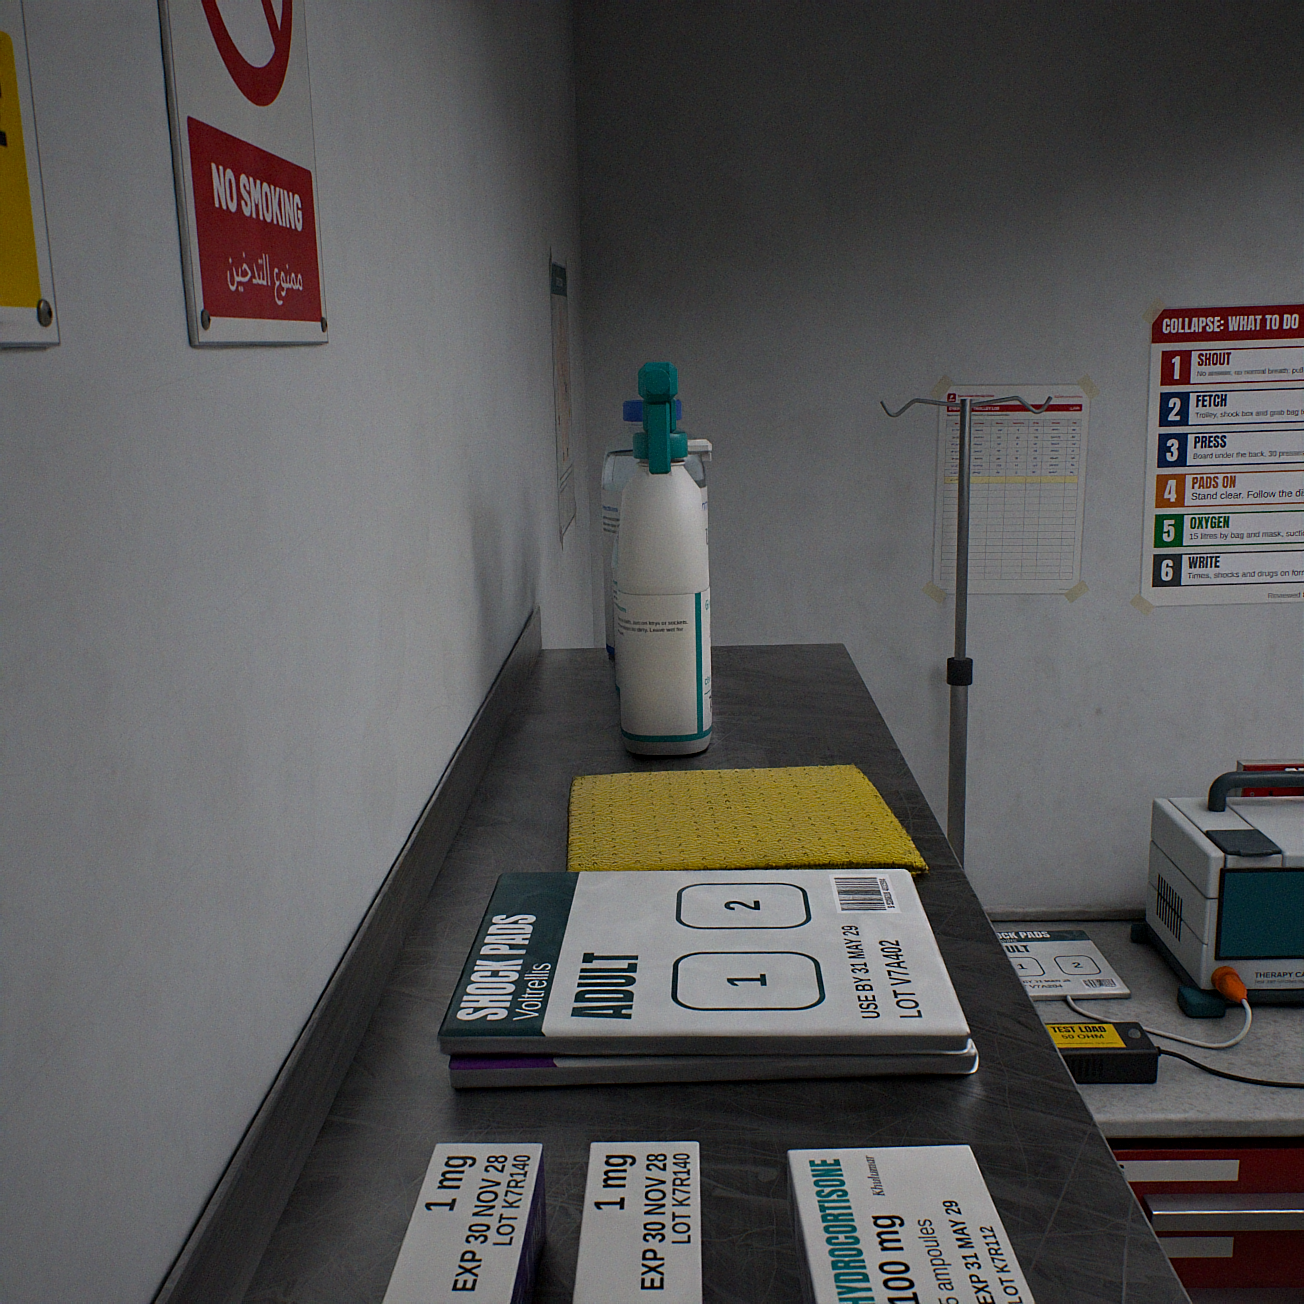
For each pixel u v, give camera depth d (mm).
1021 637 2053
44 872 304
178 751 385
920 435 1993
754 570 2040
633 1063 523
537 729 1014
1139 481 2000
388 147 677
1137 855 2120
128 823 350
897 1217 407
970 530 2020
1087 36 1876
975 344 1965
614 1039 522
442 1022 535
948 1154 438
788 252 1944
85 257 331
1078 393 1975
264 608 465
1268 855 1742
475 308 951
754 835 759
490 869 746
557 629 1500
